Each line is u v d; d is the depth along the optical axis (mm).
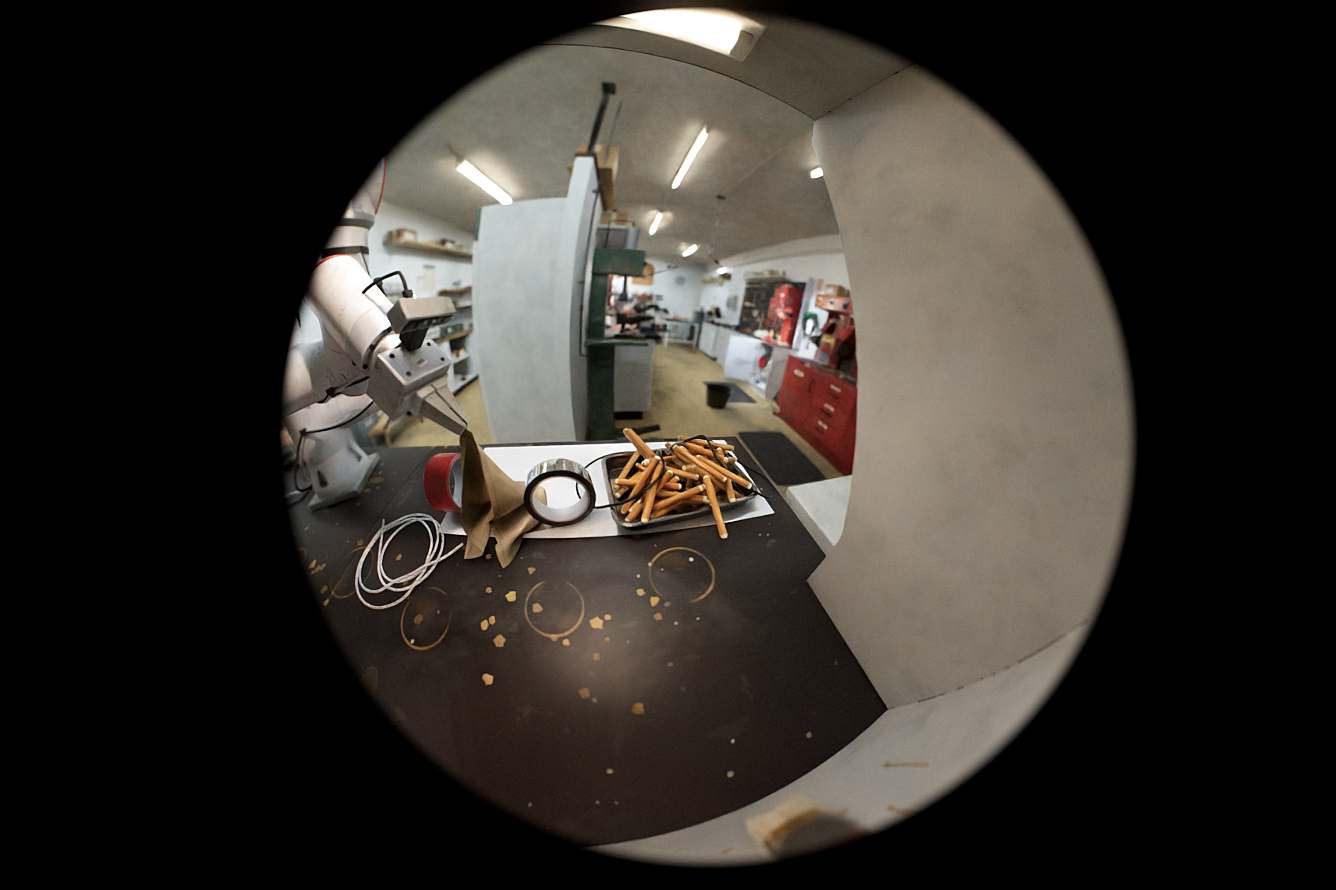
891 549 176
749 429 2745
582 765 68
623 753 88
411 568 143
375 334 84
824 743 100
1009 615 59
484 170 831
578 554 270
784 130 785
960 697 57
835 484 498
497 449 398
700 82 449
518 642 148
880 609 172
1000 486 89
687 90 512
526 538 263
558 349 1247
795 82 87
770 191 1759
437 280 1765
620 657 173
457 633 121
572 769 62
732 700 149
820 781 58
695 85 472
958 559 112
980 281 83
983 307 88
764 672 177
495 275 886
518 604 184
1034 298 50
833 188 179
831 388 2234
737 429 2697
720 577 283
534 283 1020
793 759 90
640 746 97
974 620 83
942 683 82
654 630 208
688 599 250
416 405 137
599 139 928
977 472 107
